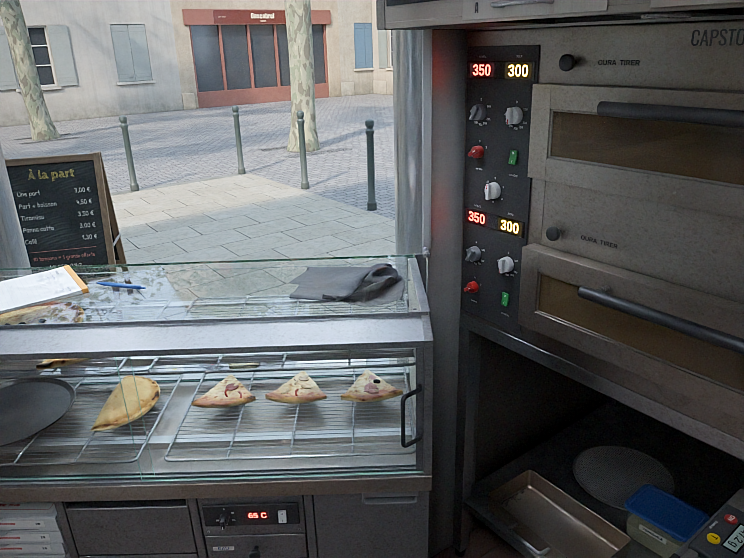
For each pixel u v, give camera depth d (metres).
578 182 1.198
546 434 2.202
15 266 1.719
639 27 1.064
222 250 5.128
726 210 0.977
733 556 0.821
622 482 1.919
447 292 1.649
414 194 1.603
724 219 1.025
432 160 1.479
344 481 1.291
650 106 0.976
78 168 3.607
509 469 2.006
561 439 2.149
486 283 1.543
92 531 1.358
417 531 1.377
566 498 1.797
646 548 1.666
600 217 1.227
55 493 1.289
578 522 1.765
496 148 1.405
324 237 5.398
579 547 1.676
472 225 1.533
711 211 0.997
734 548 0.832
